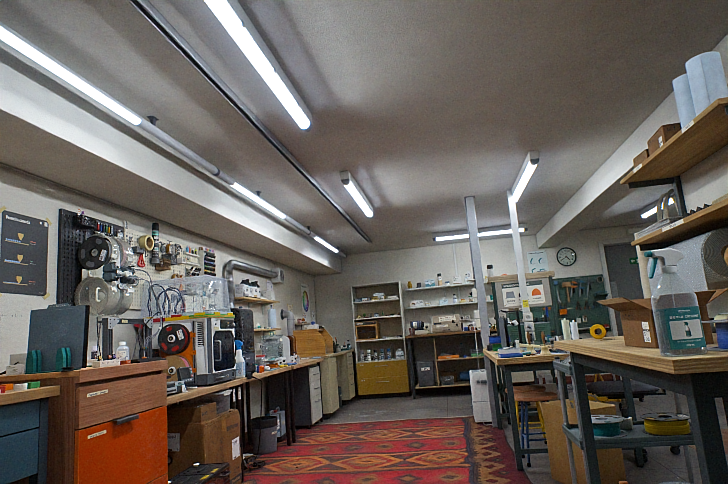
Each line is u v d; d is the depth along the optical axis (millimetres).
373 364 7567
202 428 3037
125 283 3026
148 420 2314
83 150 2447
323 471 3712
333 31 2153
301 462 4030
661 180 2170
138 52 2189
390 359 7606
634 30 2336
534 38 2334
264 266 6079
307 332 6220
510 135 3536
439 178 4428
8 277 2489
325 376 6098
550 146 3833
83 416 1917
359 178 4239
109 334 2743
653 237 1960
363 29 2156
